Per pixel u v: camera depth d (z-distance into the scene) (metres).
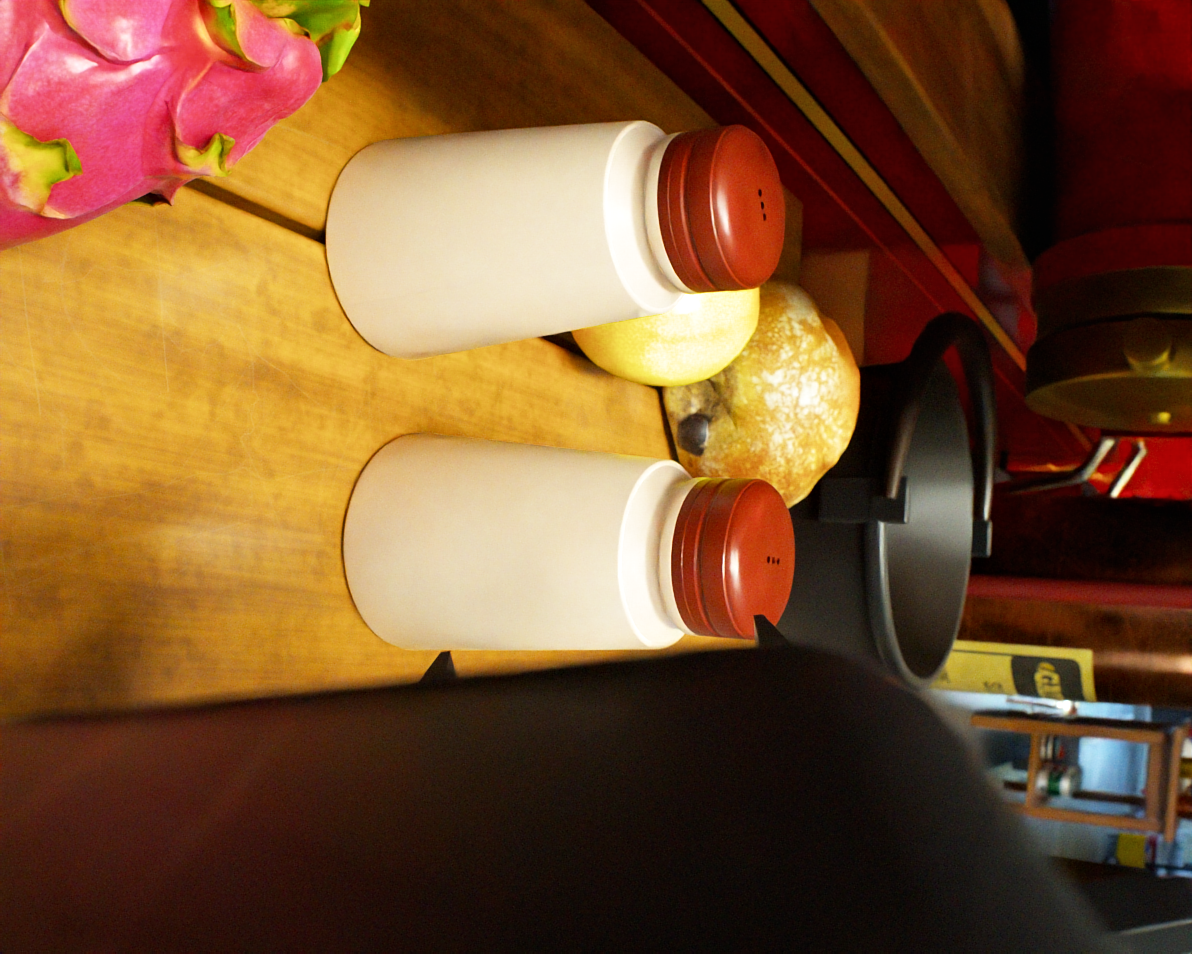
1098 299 0.627
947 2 0.541
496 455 0.292
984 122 0.605
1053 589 0.858
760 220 0.256
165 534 0.251
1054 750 4.262
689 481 0.271
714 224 0.244
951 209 0.669
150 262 0.244
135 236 0.241
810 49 0.496
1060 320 0.653
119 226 0.237
